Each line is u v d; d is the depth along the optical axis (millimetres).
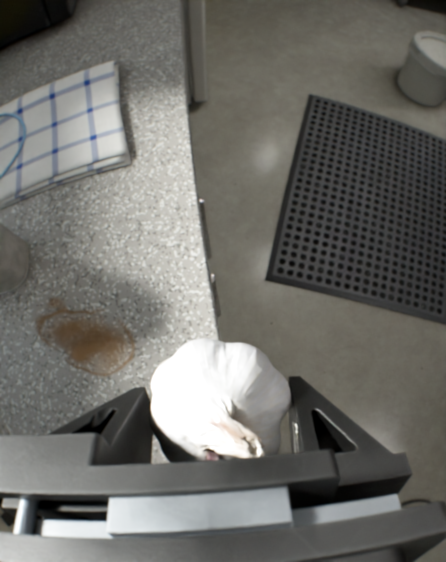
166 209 285
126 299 273
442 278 1306
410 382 1264
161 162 287
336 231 1244
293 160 1252
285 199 1229
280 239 1206
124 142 275
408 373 1266
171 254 283
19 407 248
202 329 283
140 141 285
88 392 262
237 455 98
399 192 1313
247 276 1189
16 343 252
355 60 1371
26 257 255
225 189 1201
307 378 1197
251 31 1290
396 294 1268
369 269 1257
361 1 1445
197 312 283
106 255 273
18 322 253
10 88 259
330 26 1374
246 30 1286
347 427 116
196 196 291
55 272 263
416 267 1294
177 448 108
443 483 1258
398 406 1248
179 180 289
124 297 273
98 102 271
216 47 1249
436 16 1548
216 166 1202
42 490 66
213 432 99
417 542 71
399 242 1291
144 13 296
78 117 268
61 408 256
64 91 260
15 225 257
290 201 1226
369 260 1260
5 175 250
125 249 276
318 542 66
